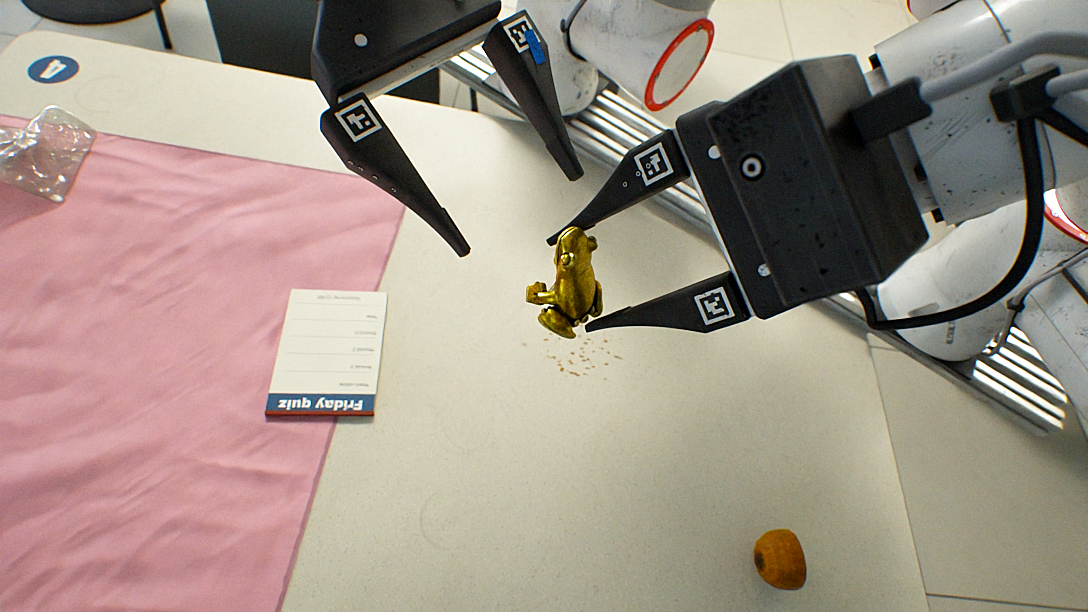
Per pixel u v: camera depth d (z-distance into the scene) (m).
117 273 0.626
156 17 1.754
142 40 1.836
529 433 0.609
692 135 0.259
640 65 0.640
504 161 0.807
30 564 0.480
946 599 1.329
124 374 0.572
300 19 0.977
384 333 0.641
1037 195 0.184
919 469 1.492
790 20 2.542
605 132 0.837
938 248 0.678
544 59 0.311
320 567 0.513
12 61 0.756
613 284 0.727
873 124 0.162
